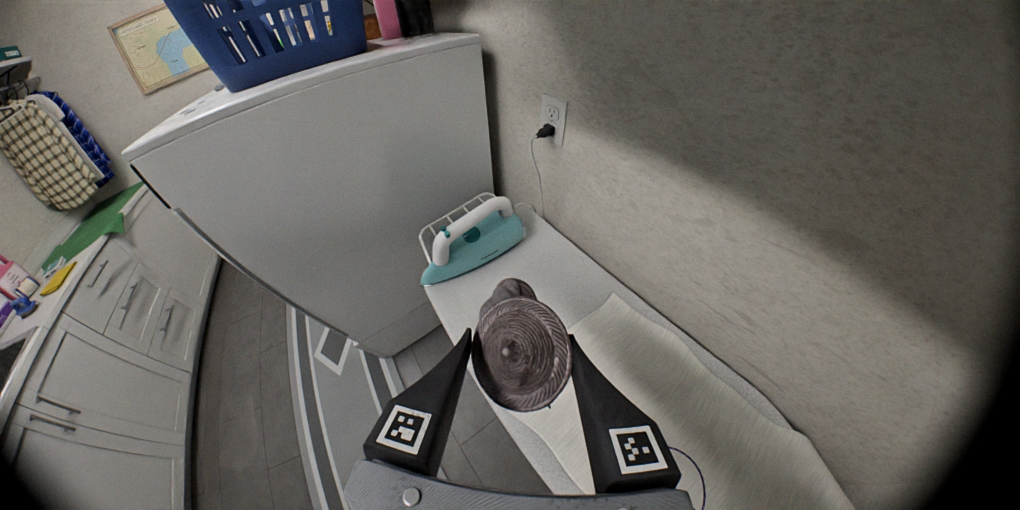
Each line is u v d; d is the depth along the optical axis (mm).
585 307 388
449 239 422
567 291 421
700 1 202
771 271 204
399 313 780
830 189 136
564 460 194
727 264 261
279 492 354
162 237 843
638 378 267
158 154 224
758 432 138
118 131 719
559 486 167
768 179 195
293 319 1029
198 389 590
